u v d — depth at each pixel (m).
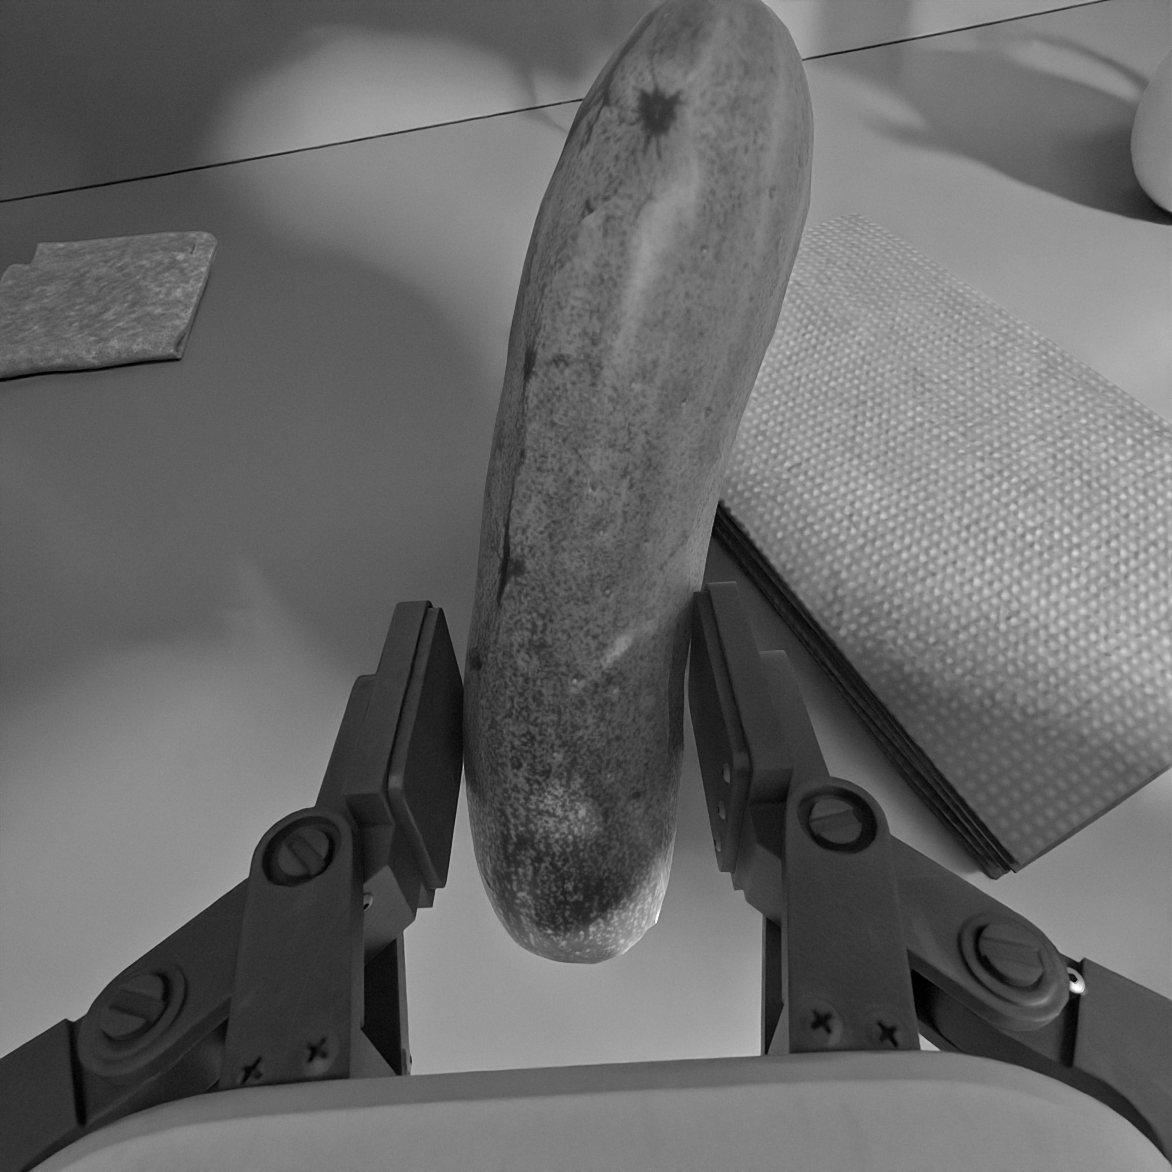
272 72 0.475
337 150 0.514
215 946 0.079
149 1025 0.072
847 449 0.286
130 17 0.439
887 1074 0.057
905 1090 0.055
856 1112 0.054
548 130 0.504
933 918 0.077
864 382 0.305
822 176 0.444
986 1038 0.073
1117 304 0.360
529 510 0.107
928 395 0.298
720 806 0.097
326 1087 0.060
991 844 0.209
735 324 0.106
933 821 0.234
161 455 0.358
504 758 0.108
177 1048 0.072
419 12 0.462
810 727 0.099
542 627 0.106
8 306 0.423
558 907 0.109
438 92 0.504
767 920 0.094
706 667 0.106
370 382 0.374
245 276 0.437
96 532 0.333
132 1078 0.070
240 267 0.443
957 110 0.473
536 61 0.498
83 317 0.412
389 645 0.106
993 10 0.527
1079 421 0.285
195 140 0.501
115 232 0.478
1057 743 0.217
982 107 0.473
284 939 0.073
